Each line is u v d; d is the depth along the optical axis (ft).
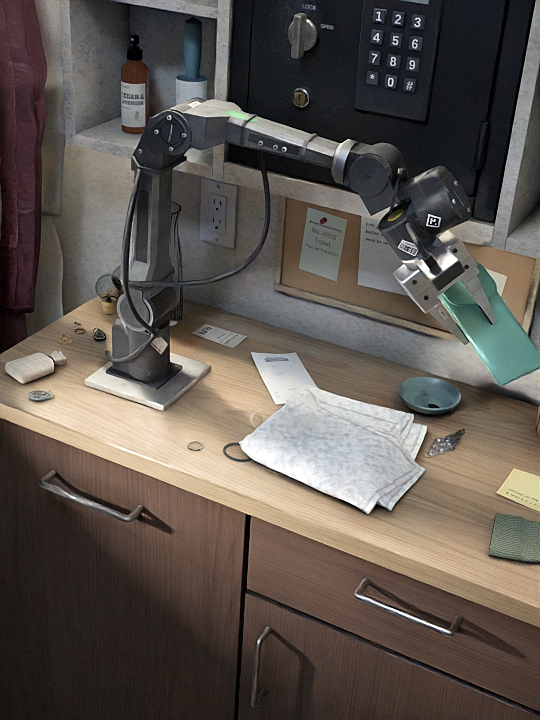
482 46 4.043
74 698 5.802
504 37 4.001
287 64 4.485
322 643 4.622
